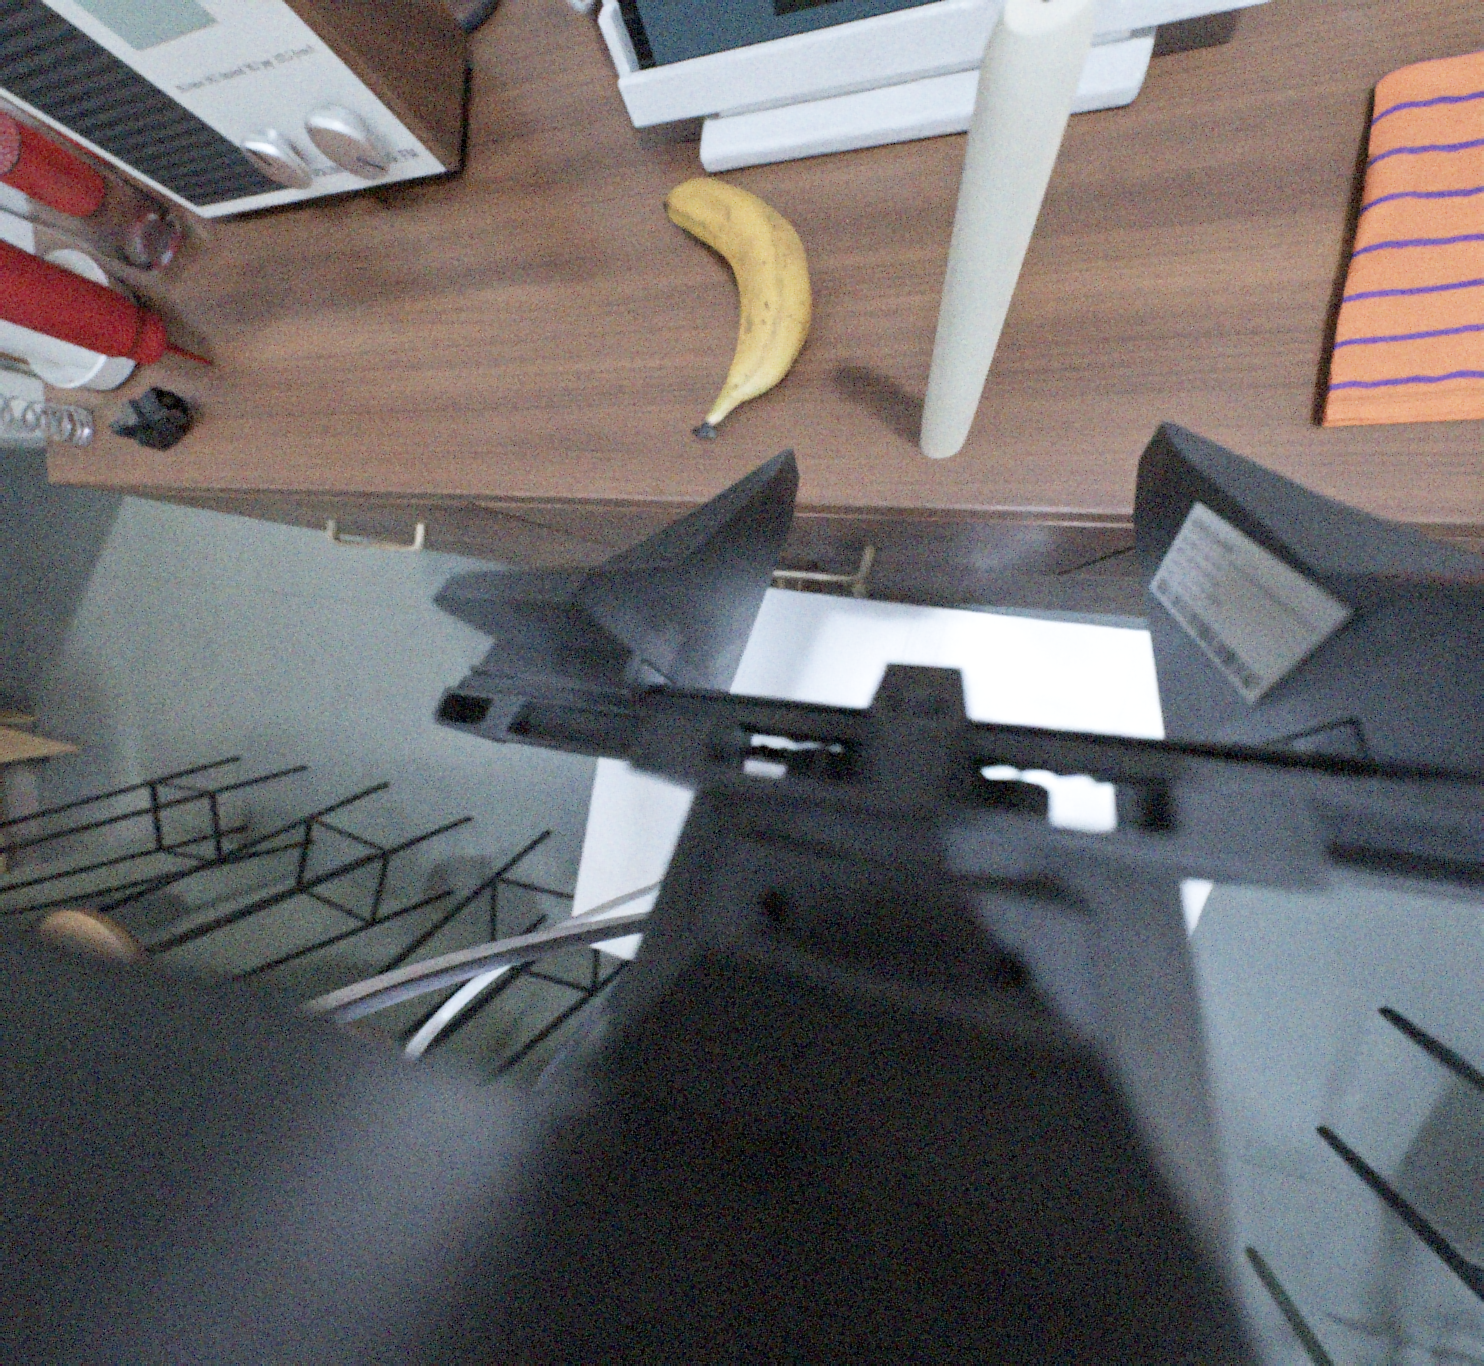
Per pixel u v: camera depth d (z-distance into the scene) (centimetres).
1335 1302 94.9
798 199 24.9
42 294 29.0
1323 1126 92.3
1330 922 88.7
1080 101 20.7
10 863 207.1
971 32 19.9
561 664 7.9
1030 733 6.4
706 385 27.2
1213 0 18.1
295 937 134.1
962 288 12.7
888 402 24.7
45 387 44.0
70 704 195.9
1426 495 19.6
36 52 24.5
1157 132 20.7
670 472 28.3
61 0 22.1
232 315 36.7
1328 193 19.4
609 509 33.0
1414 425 19.4
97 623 184.8
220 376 37.7
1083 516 23.6
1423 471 19.5
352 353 33.9
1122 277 21.5
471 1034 109.7
